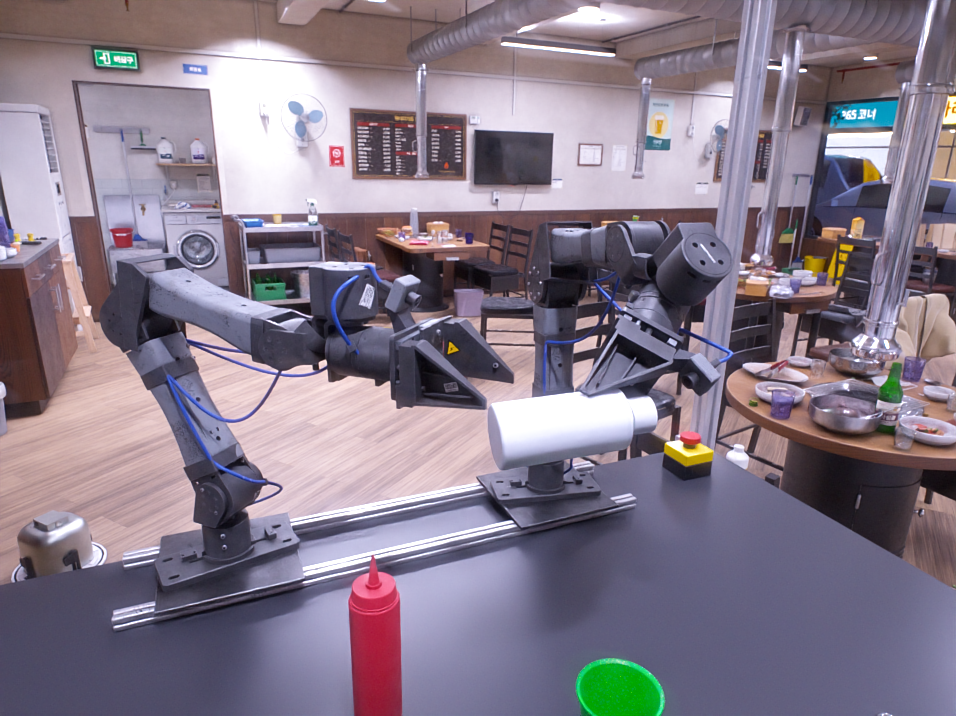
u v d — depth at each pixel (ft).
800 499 7.305
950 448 5.989
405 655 2.598
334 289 2.297
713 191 27.633
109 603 2.861
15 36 16.456
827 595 3.019
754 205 28.859
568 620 2.816
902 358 10.684
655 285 2.404
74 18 16.892
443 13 19.590
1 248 11.473
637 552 3.319
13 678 2.445
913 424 6.409
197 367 2.897
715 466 4.286
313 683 2.450
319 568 3.043
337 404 13.165
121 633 2.684
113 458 10.636
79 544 7.683
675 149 26.170
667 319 2.314
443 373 2.178
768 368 7.876
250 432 11.745
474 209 23.199
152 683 2.435
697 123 26.262
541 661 2.582
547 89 23.068
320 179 20.654
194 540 3.190
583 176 24.715
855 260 16.351
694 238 2.207
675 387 14.607
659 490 3.955
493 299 16.203
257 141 19.563
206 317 2.566
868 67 26.090
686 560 3.261
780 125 13.216
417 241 19.824
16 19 16.410
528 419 2.012
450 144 22.096
